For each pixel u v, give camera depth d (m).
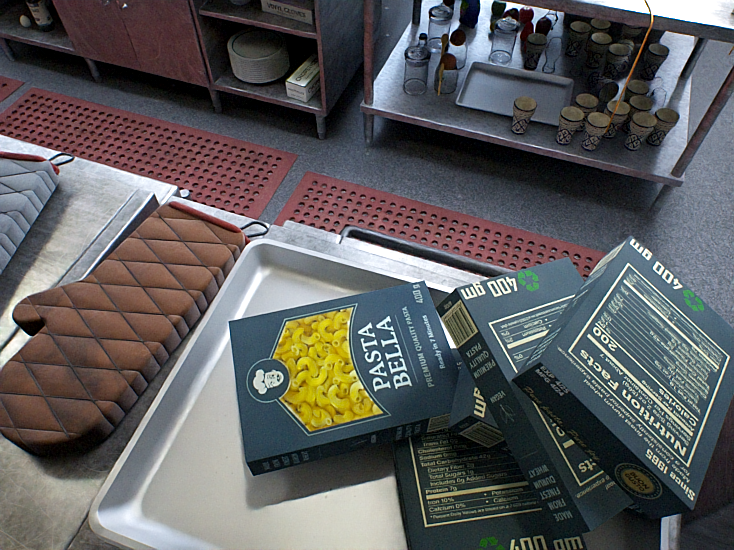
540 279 0.481
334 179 2.485
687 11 1.685
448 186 2.462
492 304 0.445
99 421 0.535
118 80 2.921
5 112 2.763
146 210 0.762
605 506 0.388
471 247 2.247
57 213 0.746
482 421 0.429
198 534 0.482
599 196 2.424
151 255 0.648
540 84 2.492
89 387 0.552
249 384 0.486
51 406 0.541
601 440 0.388
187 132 2.662
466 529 0.450
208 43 2.458
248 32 2.595
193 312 0.619
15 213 0.696
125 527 0.476
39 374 0.561
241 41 2.571
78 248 0.711
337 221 2.333
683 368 0.438
